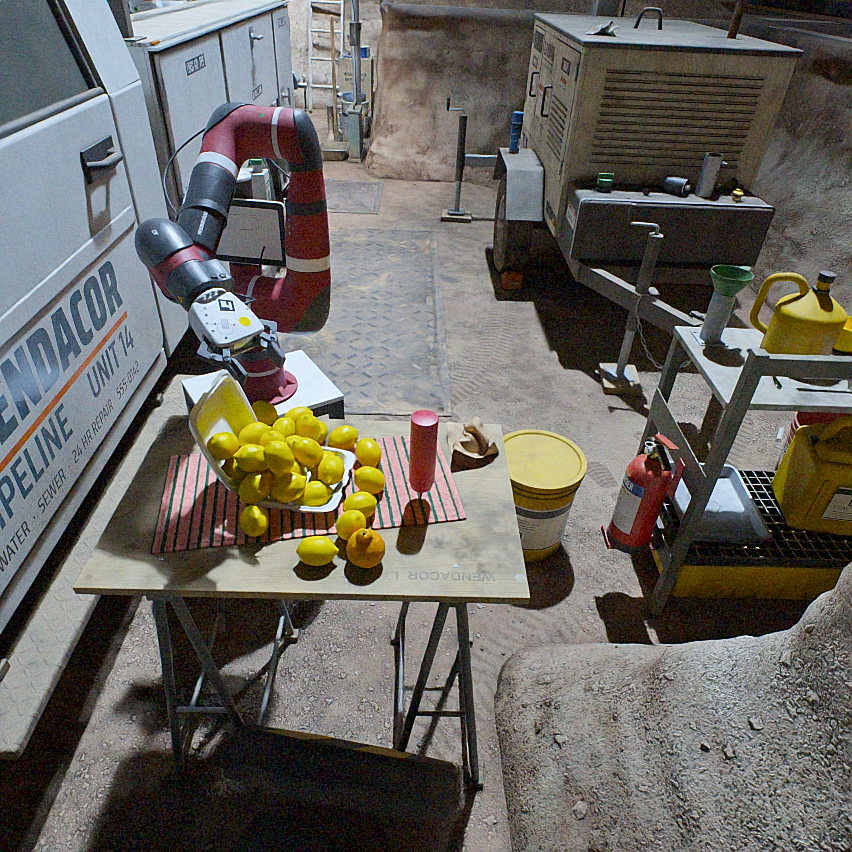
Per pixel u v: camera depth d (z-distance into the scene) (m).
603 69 2.981
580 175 3.269
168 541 1.190
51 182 1.475
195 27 2.368
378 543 1.136
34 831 1.509
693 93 3.076
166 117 2.091
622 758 1.396
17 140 1.346
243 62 2.954
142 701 1.779
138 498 1.283
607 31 3.094
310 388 1.888
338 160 6.393
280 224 1.543
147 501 1.278
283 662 1.894
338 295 3.903
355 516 1.173
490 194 5.710
